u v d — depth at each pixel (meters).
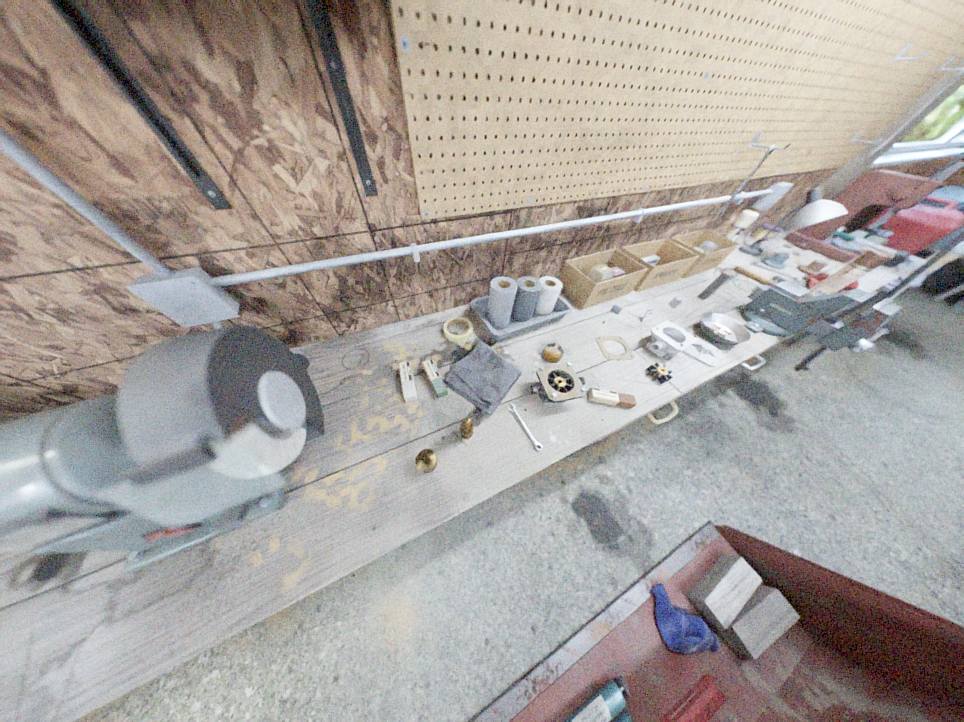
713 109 0.621
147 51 0.276
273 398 0.307
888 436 1.440
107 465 0.240
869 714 0.683
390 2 0.305
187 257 0.429
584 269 0.918
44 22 0.243
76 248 0.367
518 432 0.544
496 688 0.781
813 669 0.801
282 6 0.289
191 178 0.359
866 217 2.197
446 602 0.900
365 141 0.410
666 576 0.967
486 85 0.402
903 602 0.658
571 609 0.905
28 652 0.317
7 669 0.308
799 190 1.224
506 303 0.664
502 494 1.138
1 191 0.304
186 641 0.330
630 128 0.566
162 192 0.360
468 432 0.487
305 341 0.672
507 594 0.922
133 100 0.284
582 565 0.988
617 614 0.892
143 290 0.405
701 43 0.490
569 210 0.707
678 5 0.427
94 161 0.316
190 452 0.202
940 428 1.494
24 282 0.371
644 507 1.134
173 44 0.279
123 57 0.273
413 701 0.757
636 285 0.916
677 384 0.655
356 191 0.458
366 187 0.456
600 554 1.014
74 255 0.371
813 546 1.070
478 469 0.490
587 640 0.847
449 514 0.438
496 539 1.028
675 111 0.581
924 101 0.991
